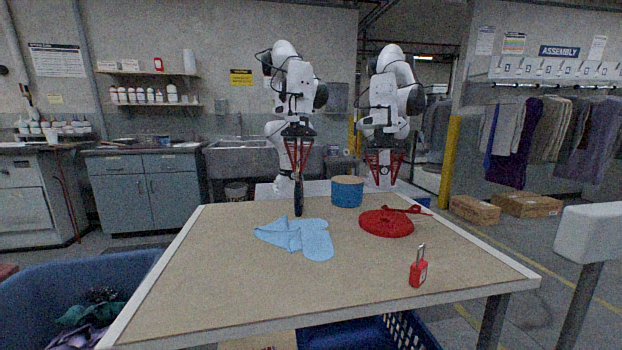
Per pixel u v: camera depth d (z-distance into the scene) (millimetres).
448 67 5733
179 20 2417
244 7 2497
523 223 2667
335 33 2734
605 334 1337
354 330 1040
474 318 1434
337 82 2877
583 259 574
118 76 2364
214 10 2453
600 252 577
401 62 893
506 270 531
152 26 2386
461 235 681
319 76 2819
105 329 766
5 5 2102
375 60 1063
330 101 2789
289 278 503
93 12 2271
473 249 611
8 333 704
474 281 496
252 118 2792
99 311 774
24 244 2120
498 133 2521
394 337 1013
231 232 695
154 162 2158
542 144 2495
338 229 714
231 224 745
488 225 2617
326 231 680
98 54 2359
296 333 770
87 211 2700
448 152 2898
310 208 870
